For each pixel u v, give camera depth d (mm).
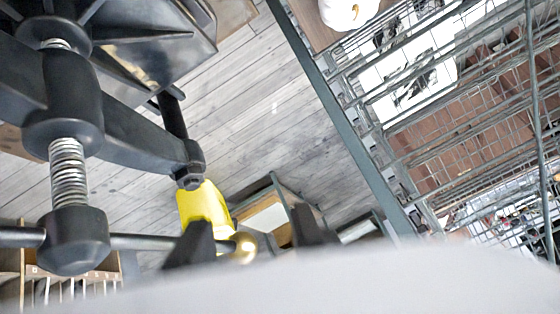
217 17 869
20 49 447
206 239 121
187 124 2138
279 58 1976
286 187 3328
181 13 635
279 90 2189
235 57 1859
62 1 546
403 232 628
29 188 2100
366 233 5070
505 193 2401
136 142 561
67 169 426
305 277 52
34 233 361
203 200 2571
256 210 2990
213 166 2599
